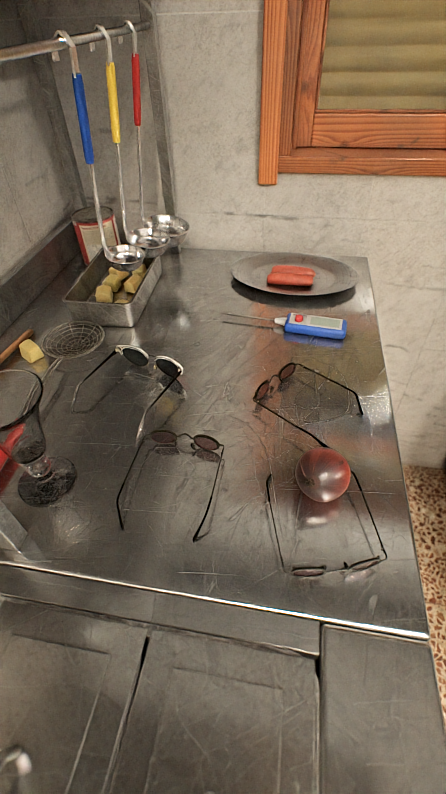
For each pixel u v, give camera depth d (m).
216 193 0.998
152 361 0.750
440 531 1.413
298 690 0.385
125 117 0.915
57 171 0.991
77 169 0.968
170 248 1.051
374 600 0.446
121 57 0.838
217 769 0.345
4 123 0.802
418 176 0.898
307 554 0.485
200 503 0.538
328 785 0.344
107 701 0.383
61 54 0.852
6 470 0.585
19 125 0.844
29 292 0.895
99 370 0.736
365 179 0.920
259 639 0.423
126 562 0.485
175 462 0.586
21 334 0.823
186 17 0.776
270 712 0.372
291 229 1.029
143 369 0.734
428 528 1.422
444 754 0.356
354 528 0.507
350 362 0.731
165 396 0.683
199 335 0.803
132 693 0.390
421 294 1.094
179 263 1.020
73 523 0.523
